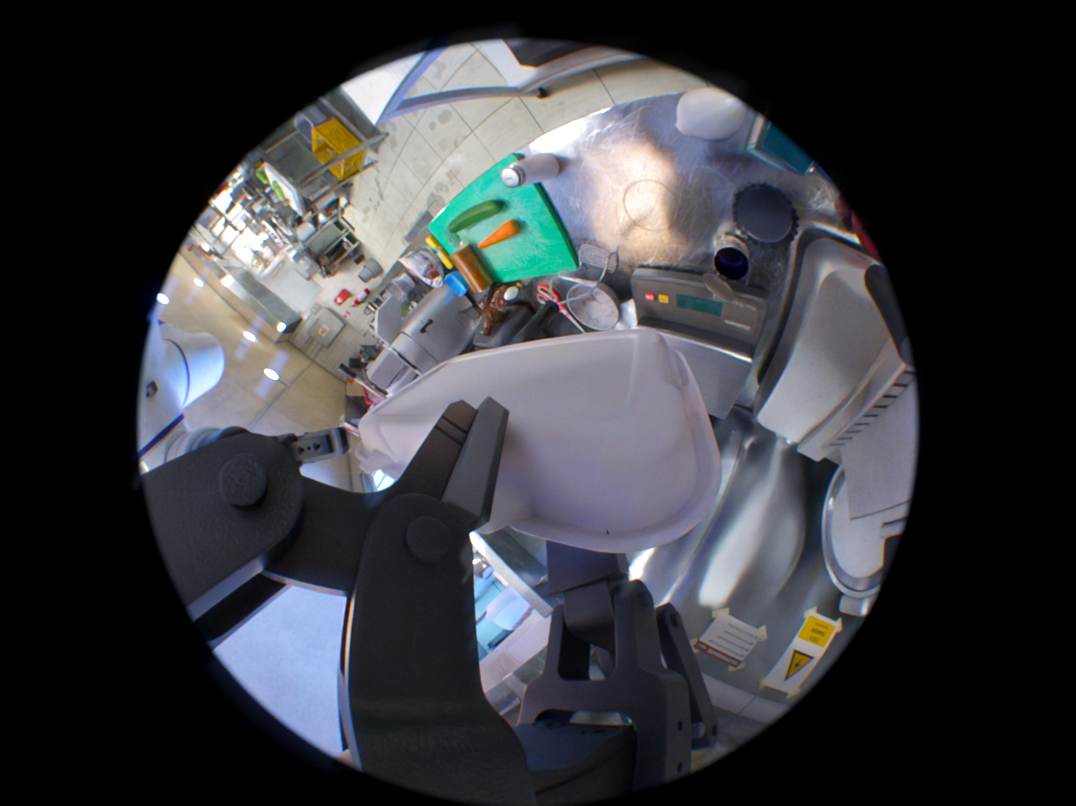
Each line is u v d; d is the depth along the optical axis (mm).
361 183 1032
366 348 3051
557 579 51
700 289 254
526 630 458
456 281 748
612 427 50
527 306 681
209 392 447
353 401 1728
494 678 376
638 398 57
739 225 137
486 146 607
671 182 151
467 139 567
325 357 3196
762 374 307
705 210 158
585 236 338
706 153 77
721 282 202
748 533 311
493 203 315
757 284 190
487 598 1587
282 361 1799
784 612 154
